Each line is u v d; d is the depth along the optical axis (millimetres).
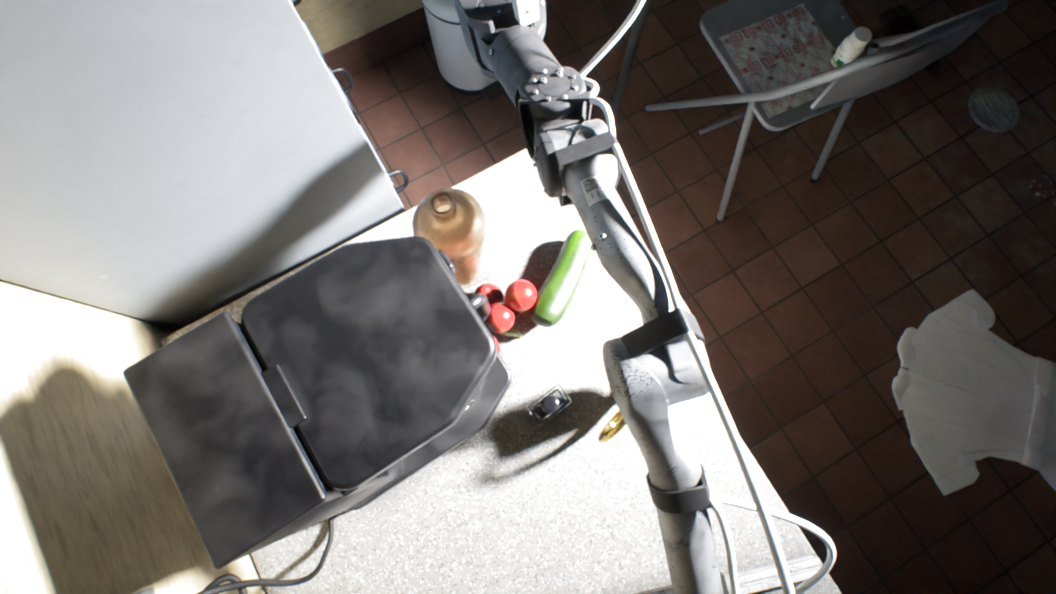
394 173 1242
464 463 724
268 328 443
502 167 826
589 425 735
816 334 1684
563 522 706
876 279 1726
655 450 457
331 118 588
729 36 1410
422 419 426
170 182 548
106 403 600
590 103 543
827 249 1750
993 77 1901
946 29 1027
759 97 1289
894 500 1569
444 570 693
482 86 1846
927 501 1568
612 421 705
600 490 716
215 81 471
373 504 711
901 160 1825
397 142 1840
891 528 1551
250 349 441
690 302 1708
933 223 1772
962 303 1702
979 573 1523
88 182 495
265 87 505
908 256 1745
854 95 1172
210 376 423
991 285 1722
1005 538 1545
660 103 1758
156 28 404
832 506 1565
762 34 1412
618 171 541
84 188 498
